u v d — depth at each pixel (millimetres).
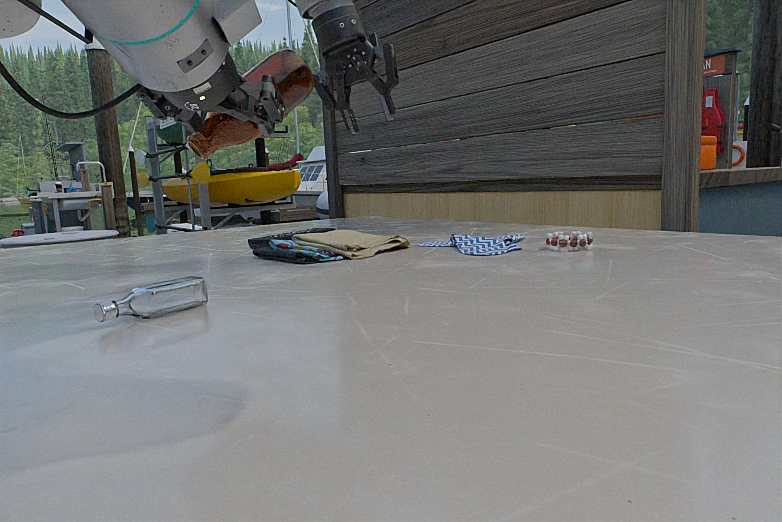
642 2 1304
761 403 282
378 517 202
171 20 383
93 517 210
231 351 413
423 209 2101
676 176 1269
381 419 284
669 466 227
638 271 655
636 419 271
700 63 1219
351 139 2385
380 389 325
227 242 1216
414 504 209
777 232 1646
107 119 8199
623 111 1376
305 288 645
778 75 4691
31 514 214
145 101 555
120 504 218
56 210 5860
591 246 850
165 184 5306
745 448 239
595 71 1423
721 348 369
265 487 225
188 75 442
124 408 314
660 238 946
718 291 534
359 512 205
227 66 499
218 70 484
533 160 1618
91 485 233
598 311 480
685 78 1226
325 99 828
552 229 1174
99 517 210
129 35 380
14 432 289
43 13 357
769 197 1584
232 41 449
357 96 2308
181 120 596
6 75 359
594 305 501
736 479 215
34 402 329
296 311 532
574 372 337
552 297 541
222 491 224
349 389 327
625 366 344
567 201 1578
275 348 415
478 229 1247
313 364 375
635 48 1331
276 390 331
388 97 807
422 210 2107
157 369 379
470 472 229
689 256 746
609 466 229
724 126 4653
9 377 377
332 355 392
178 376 363
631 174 1463
